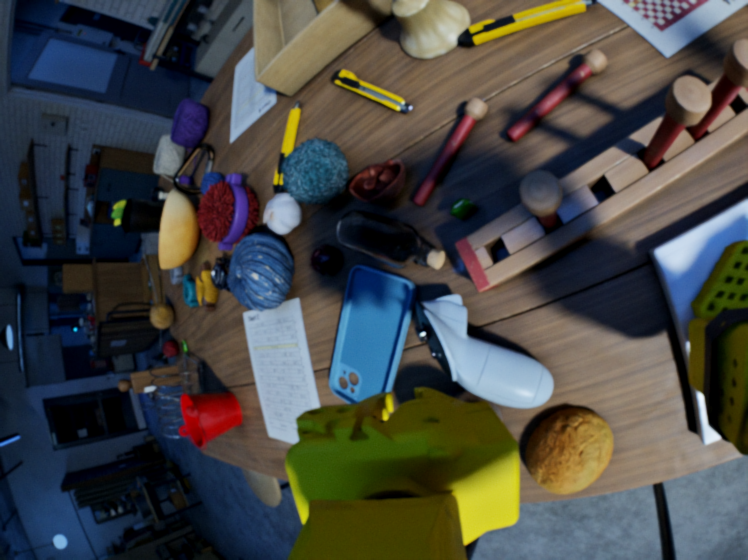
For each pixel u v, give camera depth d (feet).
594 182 0.520
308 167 0.882
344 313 1.019
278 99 1.328
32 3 4.596
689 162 0.365
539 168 0.662
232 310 1.571
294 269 1.223
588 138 0.578
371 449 0.221
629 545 1.778
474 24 0.726
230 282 1.170
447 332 0.665
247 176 1.474
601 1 0.477
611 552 1.887
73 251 13.651
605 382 0.563
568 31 0.560
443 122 0.818
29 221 7.711
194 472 9.899
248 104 1.511
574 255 0.620
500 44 0.686
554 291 0.651
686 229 0.445
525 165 0.684
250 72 1.533
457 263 0.809
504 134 0.711
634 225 0.526
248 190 1.310
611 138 0.542
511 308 0.719
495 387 0.608
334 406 0.328
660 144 0.335
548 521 2.442
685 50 0.371
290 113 1.211
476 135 0.760
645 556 1.613
